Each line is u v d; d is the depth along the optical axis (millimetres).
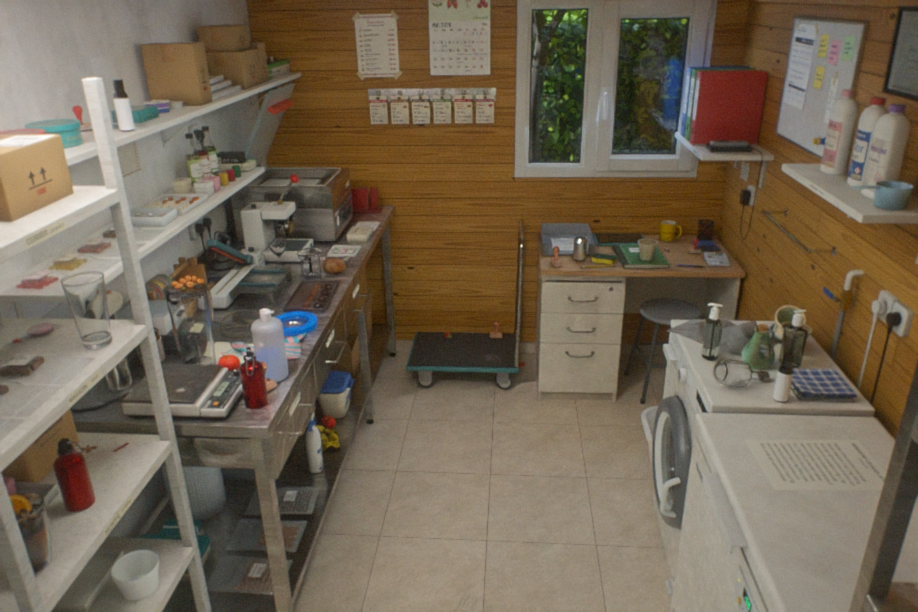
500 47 3565
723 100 3170
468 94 3662
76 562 1493
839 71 2412
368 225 3574
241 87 3004
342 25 3583
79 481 1617
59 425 1814
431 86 3667
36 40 2014
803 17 2714
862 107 2275
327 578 2621
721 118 3201
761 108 3171
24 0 1963
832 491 1705
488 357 3857
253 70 3101
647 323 4096
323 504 2711
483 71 3589
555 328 3544
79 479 1615
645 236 3847
